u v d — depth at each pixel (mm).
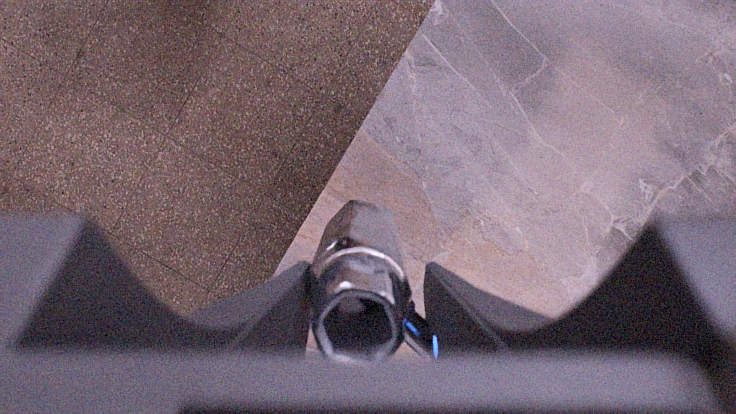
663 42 385
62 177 1212
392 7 1189
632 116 388
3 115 1203
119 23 1190
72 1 1186
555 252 395
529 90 387
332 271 126
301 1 1187
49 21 1189
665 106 388
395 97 387
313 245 394
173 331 56
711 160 390
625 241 394
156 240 1223
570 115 388
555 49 385
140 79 1198
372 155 389
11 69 1196
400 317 116
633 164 390
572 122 388
